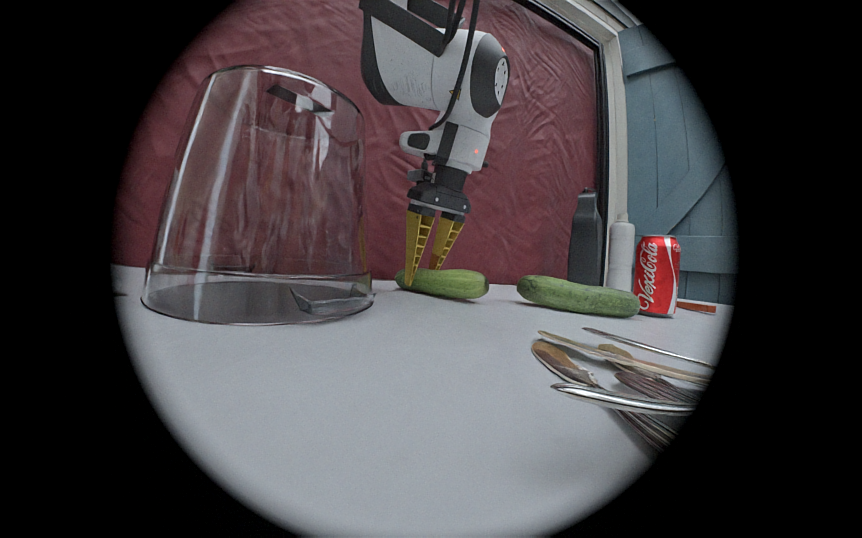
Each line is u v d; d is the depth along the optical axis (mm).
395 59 298
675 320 339
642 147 954
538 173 761
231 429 84
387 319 263
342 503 63
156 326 165
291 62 509
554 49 791
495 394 132
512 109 716
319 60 524
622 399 74
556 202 789
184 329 171
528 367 169
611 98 1085
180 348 140
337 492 66
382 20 275
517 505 65
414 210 396
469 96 294
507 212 723
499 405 122
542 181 762
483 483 74
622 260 657
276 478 67
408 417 108
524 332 254
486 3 695
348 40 545
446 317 291
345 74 547
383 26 286
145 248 408
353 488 69
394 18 268
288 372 135
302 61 515
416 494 69
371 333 216
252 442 80
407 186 610
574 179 835
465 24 660
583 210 668
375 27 287
